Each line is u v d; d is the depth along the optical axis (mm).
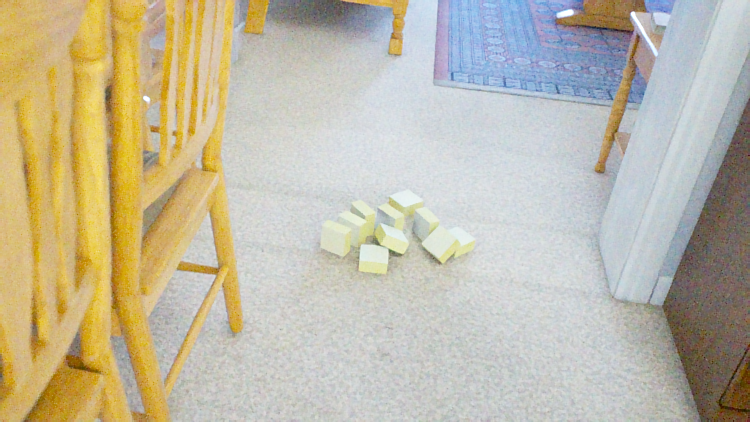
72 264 764
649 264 1829
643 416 1570
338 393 1546
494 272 1955
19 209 596
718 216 1632
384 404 1532
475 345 1709
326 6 3729
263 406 1498
